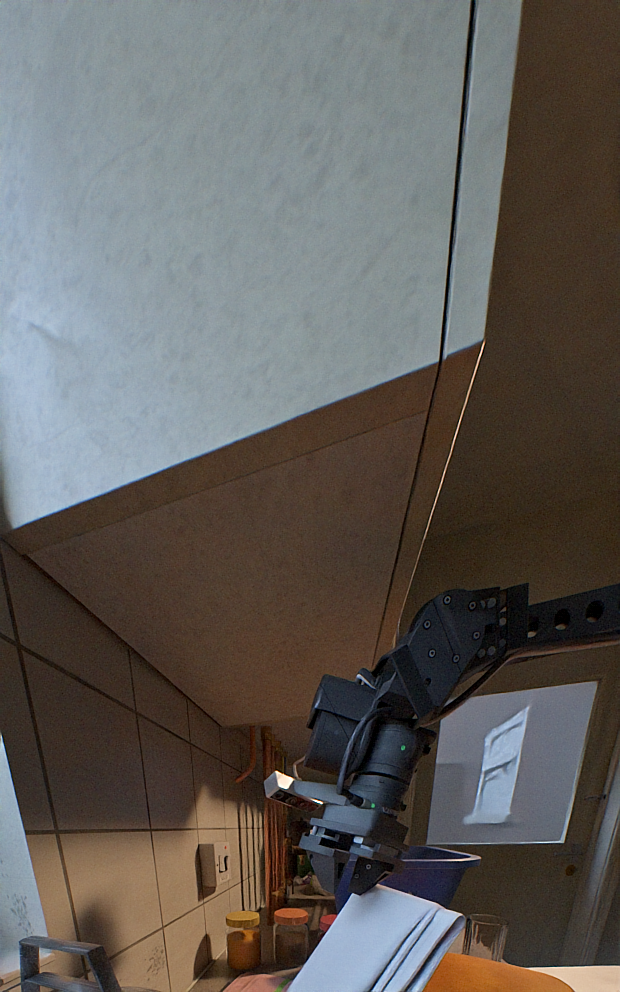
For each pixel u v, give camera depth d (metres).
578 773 1.465
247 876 0.887
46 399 0.189
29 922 0.273
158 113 0.146
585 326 0.754
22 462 0.202
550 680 1.396
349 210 0.138
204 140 0.144
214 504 0.203
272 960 0.644
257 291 0.153
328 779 1.398
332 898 1.182
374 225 0.138
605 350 0.794
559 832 1.551
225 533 0.223
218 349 0.162
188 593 0.278
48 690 0.263
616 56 0.488
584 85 0.506
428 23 0.121
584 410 0.910
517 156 0.559
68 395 0.185
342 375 0.153
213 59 0.137
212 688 0.466
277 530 0.222
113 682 0.338
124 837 0.364
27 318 0.181
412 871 0.648
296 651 0.375
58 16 0.146
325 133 0.135
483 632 0.234
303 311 0.150
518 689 1.441
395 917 0.310
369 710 0.262
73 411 0.187
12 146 0.162
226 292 0.156
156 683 0.416
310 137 0.136
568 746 1.454
